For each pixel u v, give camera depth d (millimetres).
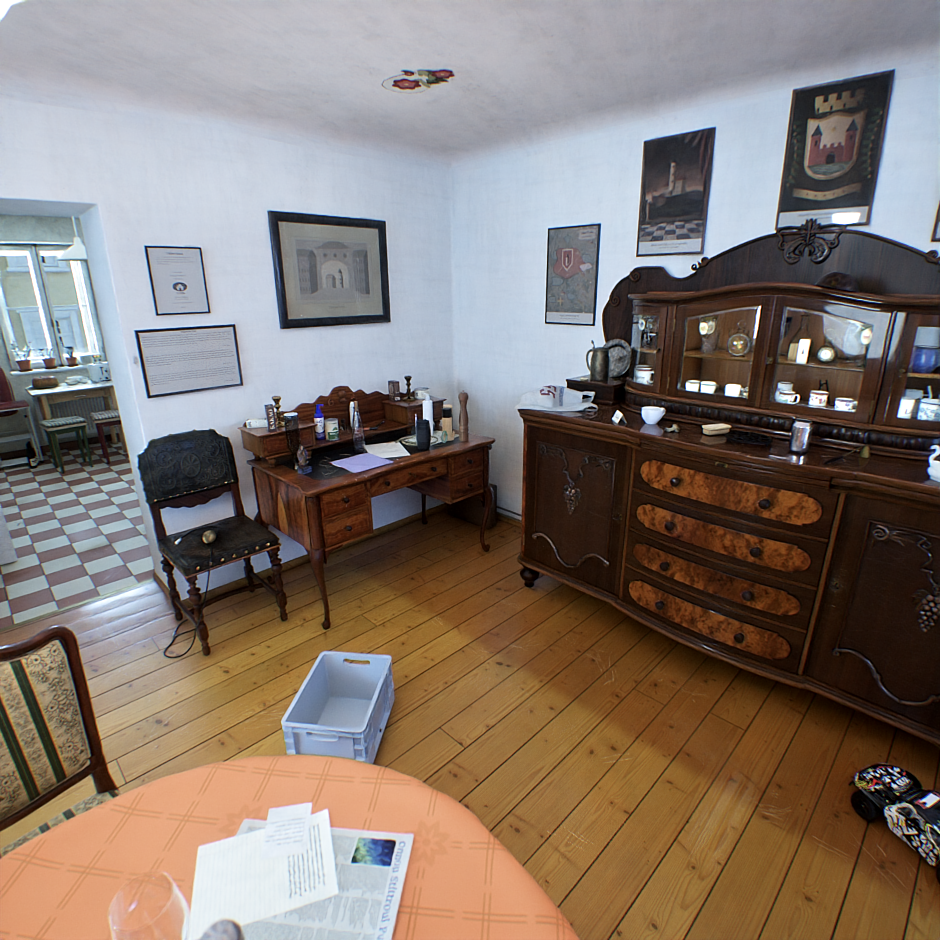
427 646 2531
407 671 2363
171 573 2651
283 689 2255
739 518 1985
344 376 3254
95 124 2131
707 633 2182
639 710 2122
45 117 2014
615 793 1765
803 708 2107
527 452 2745
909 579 1680
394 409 3331
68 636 1204
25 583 3087
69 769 1204
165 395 2549
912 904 1390
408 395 3381
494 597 2933
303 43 1794
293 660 2436
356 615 2779
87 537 3689
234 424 2840
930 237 1900
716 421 2253
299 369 3035
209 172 2478
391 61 1958
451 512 4001
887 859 1513
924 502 1603
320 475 2597
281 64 1958
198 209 2482
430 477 2973
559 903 1436
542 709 2137
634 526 2361
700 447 1998
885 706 1815
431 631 2643
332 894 768
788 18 1618
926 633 1677
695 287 2527
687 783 1794
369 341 3326
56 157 2068
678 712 2107
